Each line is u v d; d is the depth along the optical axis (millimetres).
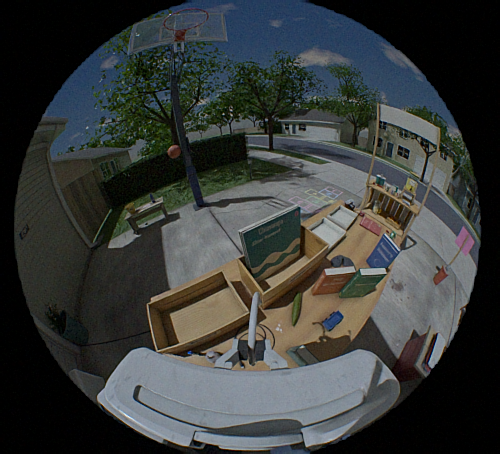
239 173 4274
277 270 713
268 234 577
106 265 1697
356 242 792
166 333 464
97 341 639
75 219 1639
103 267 1656
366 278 406
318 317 495
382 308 887
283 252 677
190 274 1586
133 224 2253
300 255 770
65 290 713
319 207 2445
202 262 1723
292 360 370
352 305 493
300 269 508
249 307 582
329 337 411
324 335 424
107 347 649
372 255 606
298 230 674
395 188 1197
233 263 790
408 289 877
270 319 528
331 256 744
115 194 3554
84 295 1118
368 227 868
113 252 1960
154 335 373
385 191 1299
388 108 636
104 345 650
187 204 3013
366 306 463
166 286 1452
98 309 1022
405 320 623
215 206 2789
